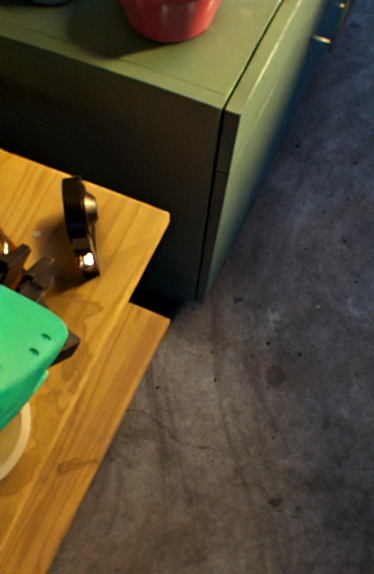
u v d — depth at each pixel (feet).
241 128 2.338
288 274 5.041
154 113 2.374
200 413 4.714
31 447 1.832
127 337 3.465
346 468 4.622
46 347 1.110
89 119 2.623
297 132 5.412
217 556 4.421
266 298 4.980
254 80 2.214
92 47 2.233
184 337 4.875
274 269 5.050
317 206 5.217
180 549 4.429
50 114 2.717
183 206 3.109
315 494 4.563
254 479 4.585
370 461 4.640
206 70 2.215
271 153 4.562
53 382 1.888
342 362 4.851
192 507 4.517
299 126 5.430
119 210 2.051
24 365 1.037
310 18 2.975
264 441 4.666
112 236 2.025
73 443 3.295
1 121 2.985
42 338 1.123
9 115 2.886
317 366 4.837
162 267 4.200
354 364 4.848
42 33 2.248
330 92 5.542
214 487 4.562
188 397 4.745
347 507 4.540
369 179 5.303
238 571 4.394
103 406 3.355
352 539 4.474
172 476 4.577
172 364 4.813
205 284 4.200
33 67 2.383
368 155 5.369
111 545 4.424
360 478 4.603
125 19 2.273
